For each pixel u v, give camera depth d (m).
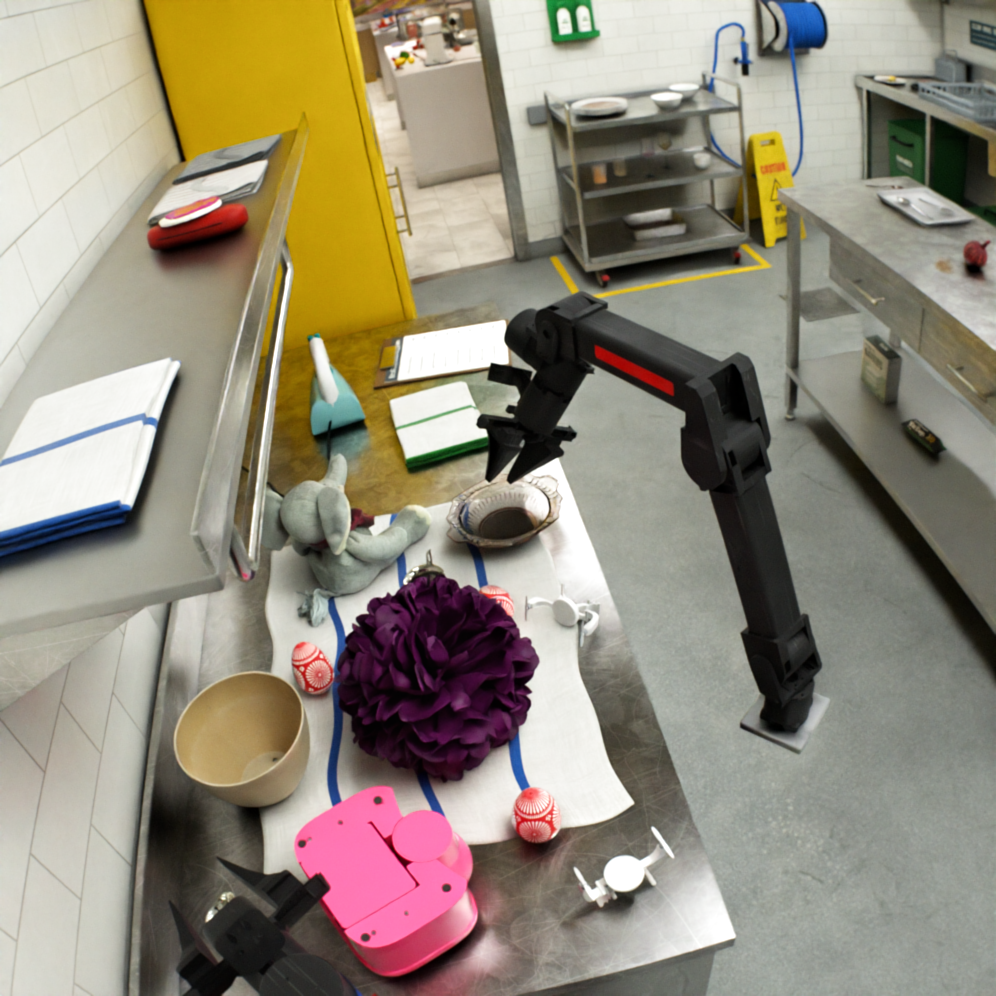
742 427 0.838
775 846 1.747
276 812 1.003
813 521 2.583
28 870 0.638
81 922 0.696
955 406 2.560
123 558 0.534
